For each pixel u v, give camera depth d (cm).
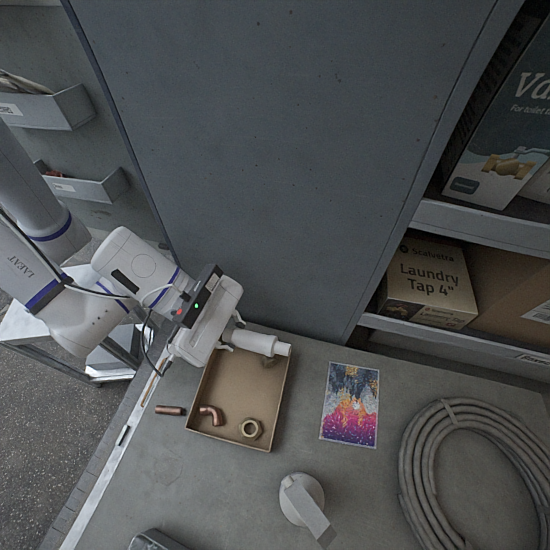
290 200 42.4
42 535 103.4
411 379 68.1
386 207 37.8
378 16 21.4
